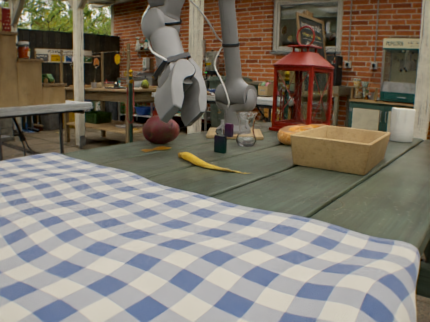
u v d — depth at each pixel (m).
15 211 0.454
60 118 2.454
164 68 0.787
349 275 0.312
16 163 0.697
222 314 0.269
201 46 3.401
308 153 0.737
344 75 5.019
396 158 0.882
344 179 0.659
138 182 0.603
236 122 1.087
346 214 0.484
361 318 0.250
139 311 0.269
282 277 0.322
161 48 0.801
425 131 2.309
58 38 6.624
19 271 0.313
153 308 0.273
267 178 0.654
